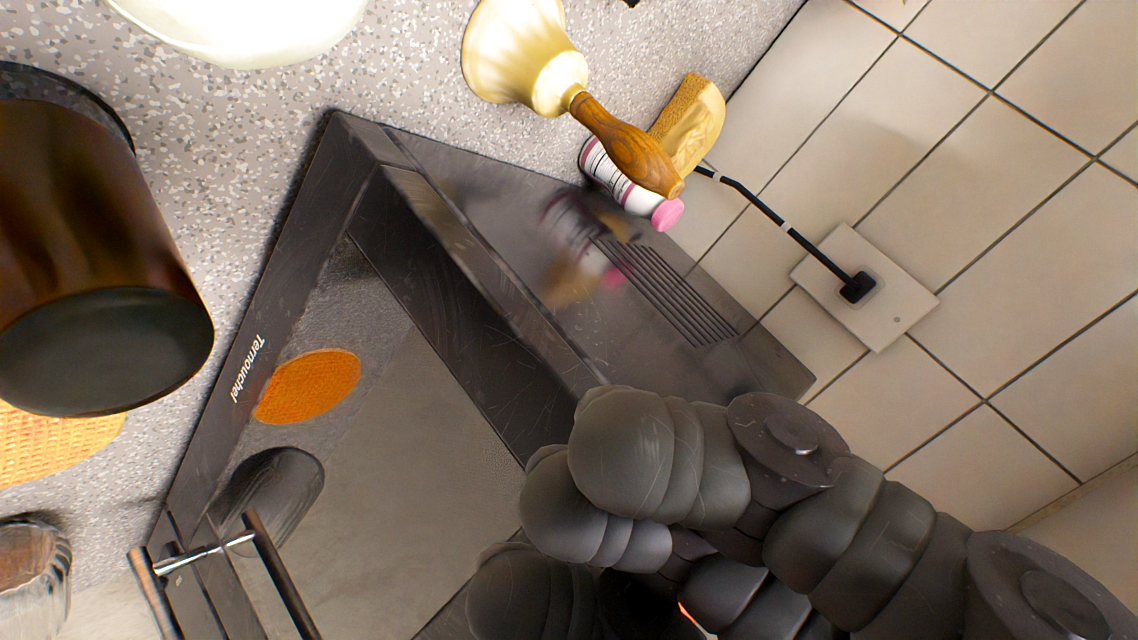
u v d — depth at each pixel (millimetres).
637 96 484
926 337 518
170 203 281
